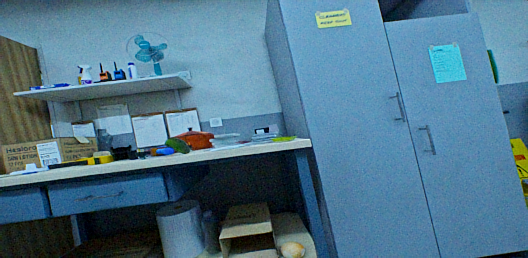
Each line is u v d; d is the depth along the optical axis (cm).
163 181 66.4
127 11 128.7
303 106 77.4
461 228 77.5
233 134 71.2
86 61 127.0
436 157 78.0
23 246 98.5
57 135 124.8
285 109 116.3
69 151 89.2
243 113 128.8
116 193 62.1
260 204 110.3
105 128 125.6
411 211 77.1
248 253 85.4
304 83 77.4
